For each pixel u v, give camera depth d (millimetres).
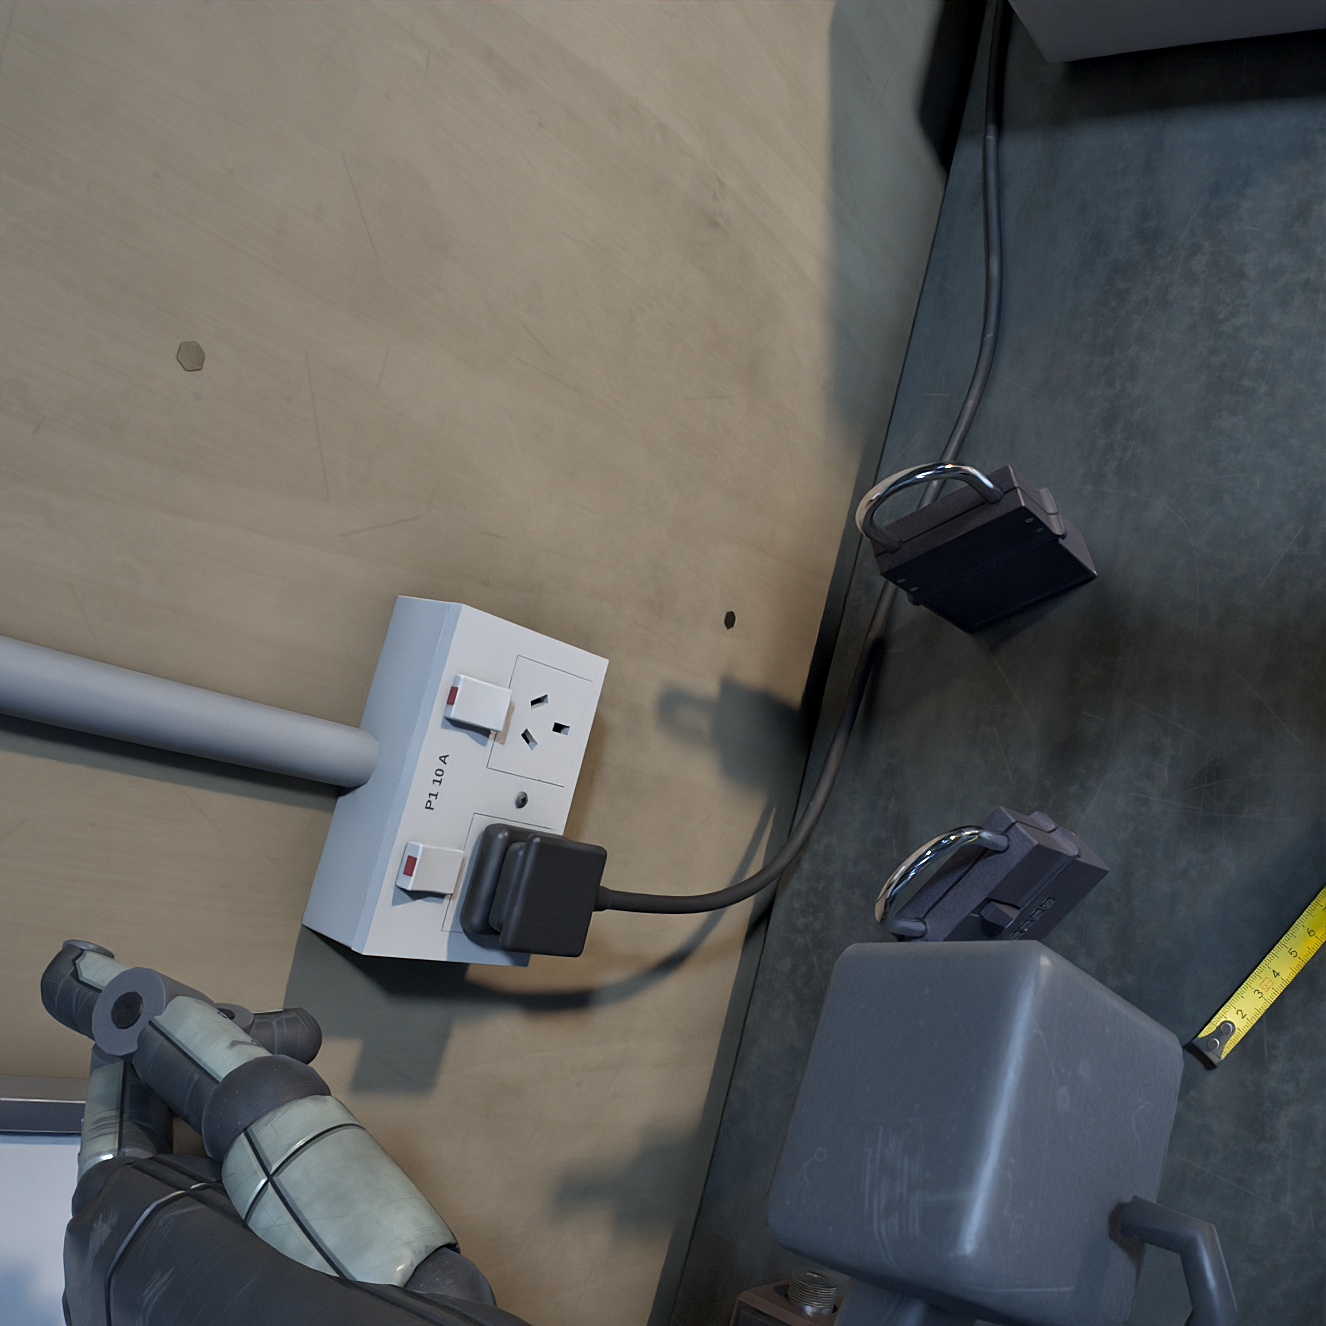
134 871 353
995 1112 82
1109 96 582
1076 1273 82
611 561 493
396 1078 437
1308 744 453
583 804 496
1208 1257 77
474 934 400
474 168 418
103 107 320
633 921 529
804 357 579
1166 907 471
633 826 522
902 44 615
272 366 369
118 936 352
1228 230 525
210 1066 206
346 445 392
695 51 497
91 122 319
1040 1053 84
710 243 517
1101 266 562
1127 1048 89
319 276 378
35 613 324
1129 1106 88
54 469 324
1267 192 517
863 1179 87
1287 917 441
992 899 439
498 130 424
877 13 595
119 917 351
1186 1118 444
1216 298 522
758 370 553
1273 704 465
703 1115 586
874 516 605
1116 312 551
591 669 440
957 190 626
